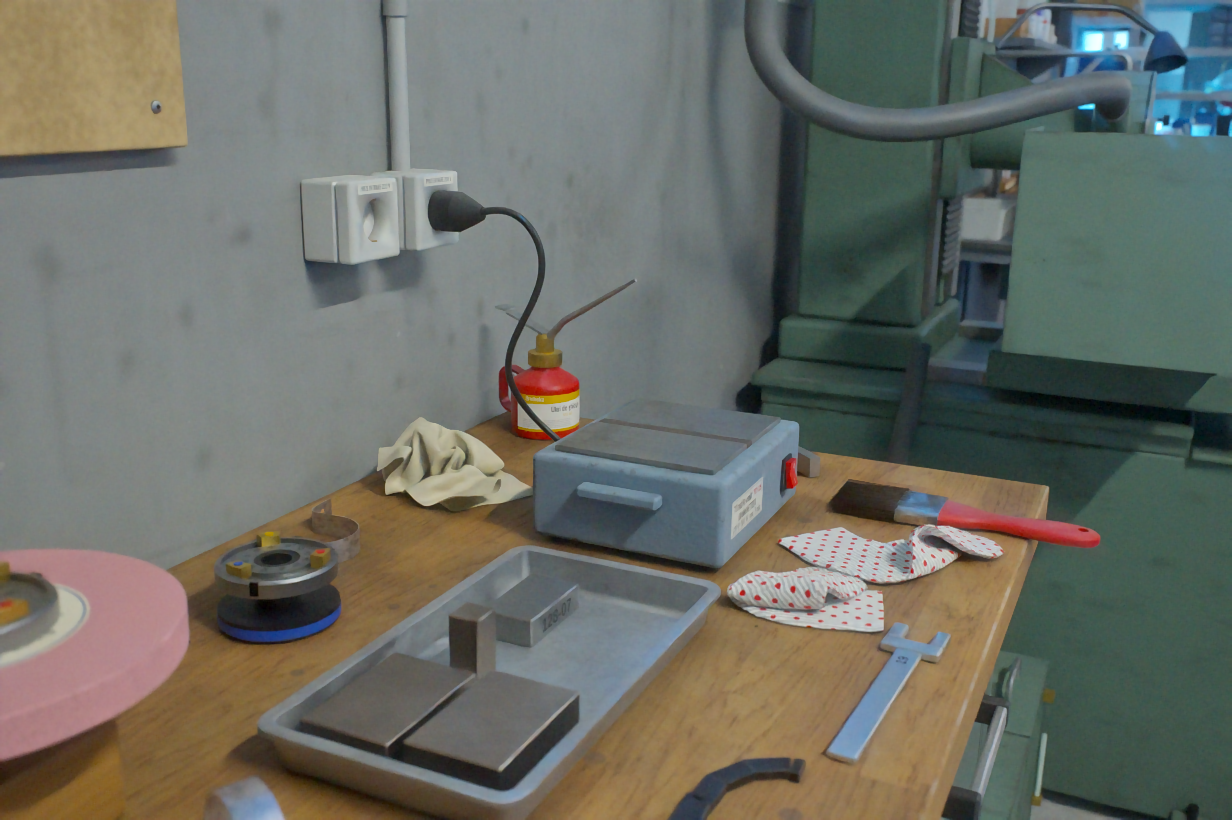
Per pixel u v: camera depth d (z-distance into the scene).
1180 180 1.504
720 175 1.977
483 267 1.335
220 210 0.960
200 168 0.935
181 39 0.901
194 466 0.969
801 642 0.820
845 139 2.107
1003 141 2.097
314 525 1.002
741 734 0.703
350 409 1.147
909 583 0.920
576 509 0.965
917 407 1.959
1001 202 3.602
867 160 2.099
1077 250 1.575
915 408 1.958
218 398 0.984
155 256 0.905
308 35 1.028
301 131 1.035
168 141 0.877
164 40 0.862
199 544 0.986
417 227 1.118
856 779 0.660
